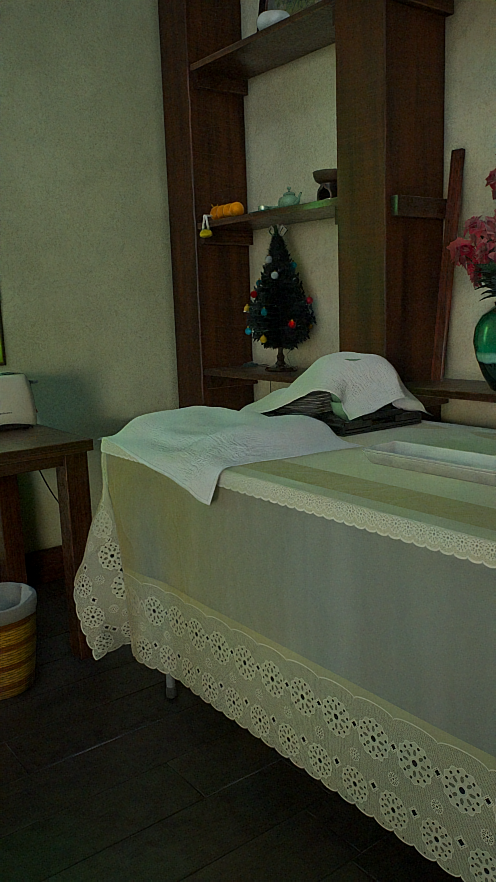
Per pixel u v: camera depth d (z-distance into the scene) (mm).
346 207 2375
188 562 1785
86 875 1472
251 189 3168
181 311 3221
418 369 2435
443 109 2354
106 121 2978
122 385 3166
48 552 3039
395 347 2355
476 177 2305
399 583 1245
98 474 3149
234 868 1476
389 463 1582
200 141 3020
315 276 2932
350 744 1403
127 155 3050
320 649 1434
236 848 1532
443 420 2534
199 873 1466
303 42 2664
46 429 2480
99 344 3078
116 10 2946
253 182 3152
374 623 1306
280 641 1534
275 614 1535
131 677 2249
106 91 2962
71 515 2278
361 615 1330
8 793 1729
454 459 1564
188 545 1774
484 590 1110
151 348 3228
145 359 3217
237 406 3299
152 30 3049
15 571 2852
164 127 3129
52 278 2923
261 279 2940
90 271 3015
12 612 2096
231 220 2871
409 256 2343
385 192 2246
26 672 2177
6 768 1824
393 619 1268
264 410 2218
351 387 2040
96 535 2100
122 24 2968
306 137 2865
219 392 3230
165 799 1690
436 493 1364
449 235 2352
